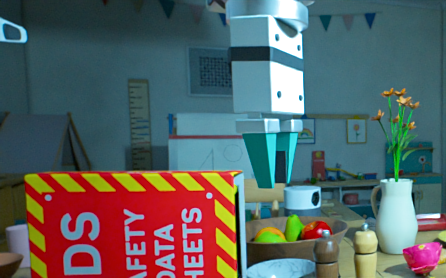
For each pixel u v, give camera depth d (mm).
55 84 4075
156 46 4350
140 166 4366
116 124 4275
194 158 2837
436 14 5424
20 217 3171
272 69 366
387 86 5261
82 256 679
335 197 4930
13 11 3790
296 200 1355
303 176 4976
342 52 5032
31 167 3296
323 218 1189
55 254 676
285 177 427
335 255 764
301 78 433
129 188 676
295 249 941
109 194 675
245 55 365
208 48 4501
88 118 4188
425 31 5387
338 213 3012
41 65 4026
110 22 4195
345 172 4941
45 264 676
